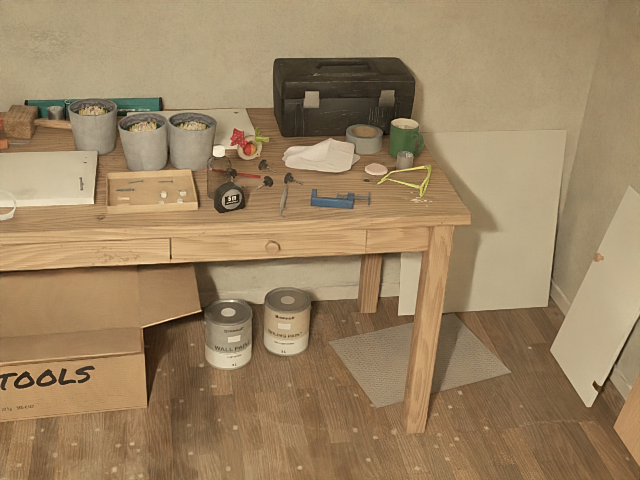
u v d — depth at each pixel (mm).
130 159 2319
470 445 2592
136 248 2161
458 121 2953
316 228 2166
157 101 2656
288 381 2802
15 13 2524
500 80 2903
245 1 2623
